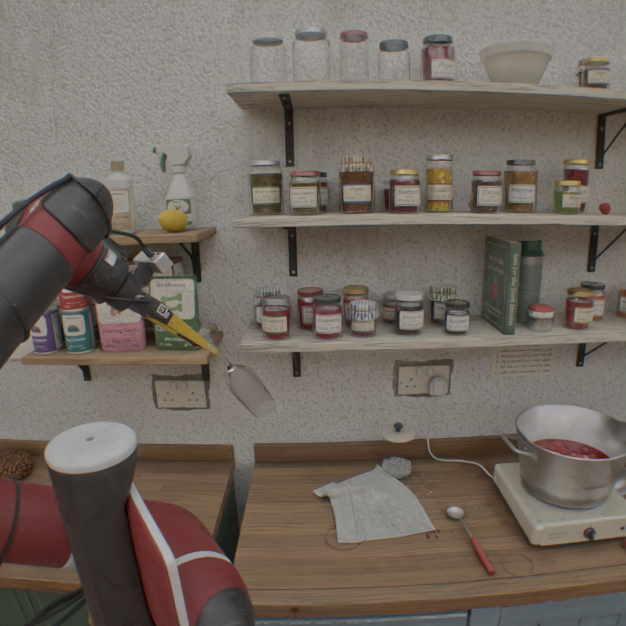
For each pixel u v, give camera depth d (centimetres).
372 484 124.9
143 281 73.3
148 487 124.0
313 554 99.5
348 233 123.5
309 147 118.0
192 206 112.5
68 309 108.6
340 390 134.5
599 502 97.1
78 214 50.4
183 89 114.0
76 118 115.2
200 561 53.9
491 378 134.0
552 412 116.9
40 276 45.4
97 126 115.9
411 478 127.2
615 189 120.6
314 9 109.4
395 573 93.2
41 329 109.7
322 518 111.7
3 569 91.1
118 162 104.6
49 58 111.1
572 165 119.1
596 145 117.4
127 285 69.6
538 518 97.6
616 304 128.8
